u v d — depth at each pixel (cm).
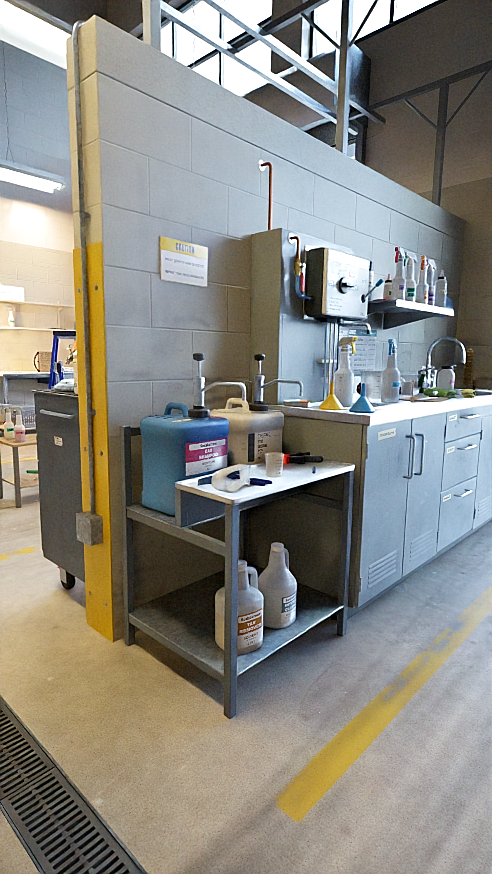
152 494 178.4
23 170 507.4
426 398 256.3
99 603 198.5
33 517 340.2
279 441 204.2
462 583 250.3
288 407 215.5
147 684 170.5
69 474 211.3
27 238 643.4
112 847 114.9
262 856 113.2
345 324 235.7
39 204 649.6
